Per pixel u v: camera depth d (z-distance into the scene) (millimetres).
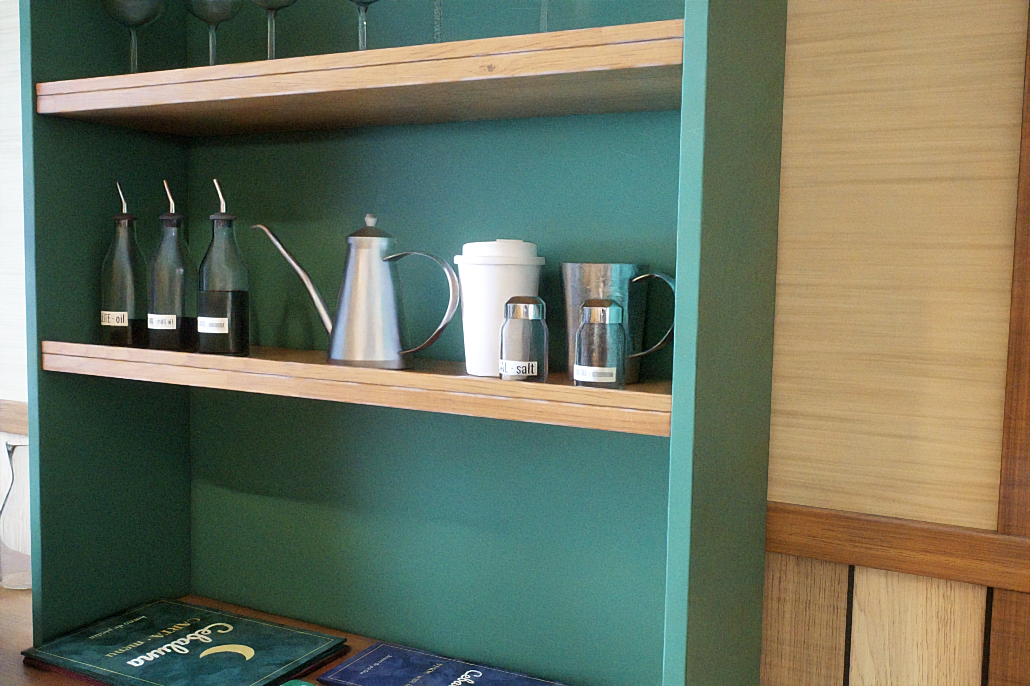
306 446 1256
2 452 1600
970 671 933
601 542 1070
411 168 1154
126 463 1262
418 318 1163
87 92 1082
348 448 1225
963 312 916
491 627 1143
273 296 1266
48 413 1159
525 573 1117
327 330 1083
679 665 792
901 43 926
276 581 1295
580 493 1078
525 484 1110
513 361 884
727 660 894
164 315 1145
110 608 1253
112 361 1090
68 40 1154
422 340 1163
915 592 952
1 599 1337
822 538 972
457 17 1112
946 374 926
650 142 1015
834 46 954
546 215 1076
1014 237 892
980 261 906
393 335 1034
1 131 1549
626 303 945
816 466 988
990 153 897
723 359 831
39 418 1149
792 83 975
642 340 978
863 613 976
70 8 1154
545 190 1074
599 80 845
